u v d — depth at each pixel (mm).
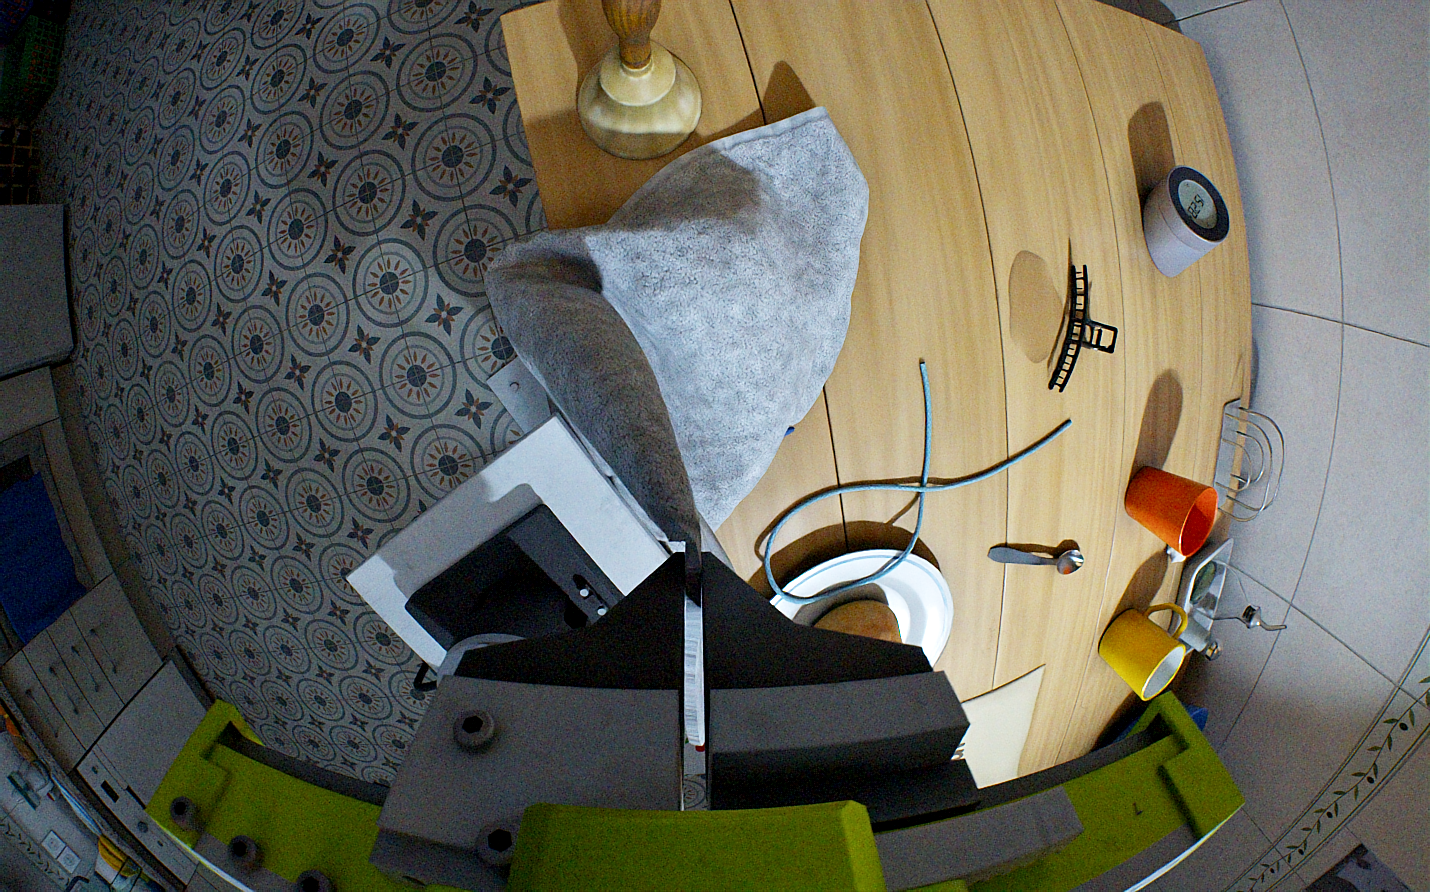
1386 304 137
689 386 300
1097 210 324
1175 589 466
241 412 1019
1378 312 153
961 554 402
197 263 892
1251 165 293
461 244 975
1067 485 394
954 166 310
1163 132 301
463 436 1093
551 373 194
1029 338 351
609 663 75
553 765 55
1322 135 155
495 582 318
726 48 279
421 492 1122
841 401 354
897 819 54
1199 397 386
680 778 70
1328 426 267
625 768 55
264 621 1198
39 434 663
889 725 59
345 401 1044
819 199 295
